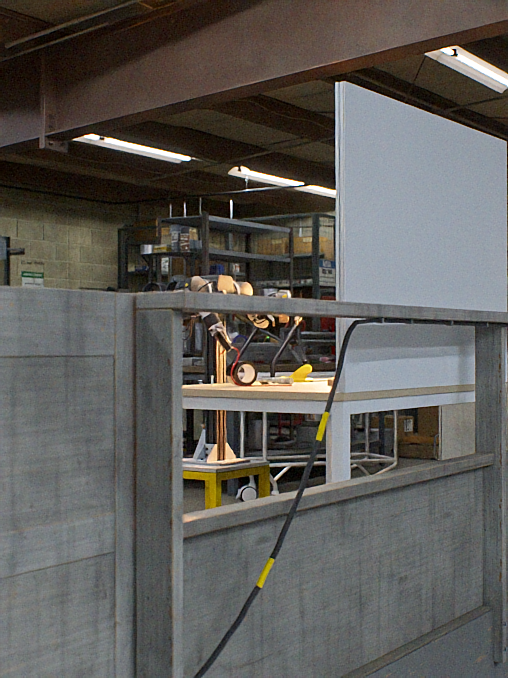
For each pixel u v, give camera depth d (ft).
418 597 11.771
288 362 25.594
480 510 13.196
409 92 27.514
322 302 9.400
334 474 11.437
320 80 27.721
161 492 7.924
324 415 9.588
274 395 11.839
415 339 12.568
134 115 21.148
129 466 8.068
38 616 7.314
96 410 7.794
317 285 34.076
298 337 26.509
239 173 35.123
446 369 13.210
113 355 7.934
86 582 7.701
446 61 24.873
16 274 34.543
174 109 20.896
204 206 42.724
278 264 43.581
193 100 20.346
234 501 22.167
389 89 28.471
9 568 7.083
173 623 7.870
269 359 24.769
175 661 7.884
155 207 40.279
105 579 7.866
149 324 7.987
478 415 13.288
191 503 21.899
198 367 23.390
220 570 8.768
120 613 7.979
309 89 28.423
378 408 11.977
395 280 12.190
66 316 7.526
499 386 13.142
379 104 11.913
